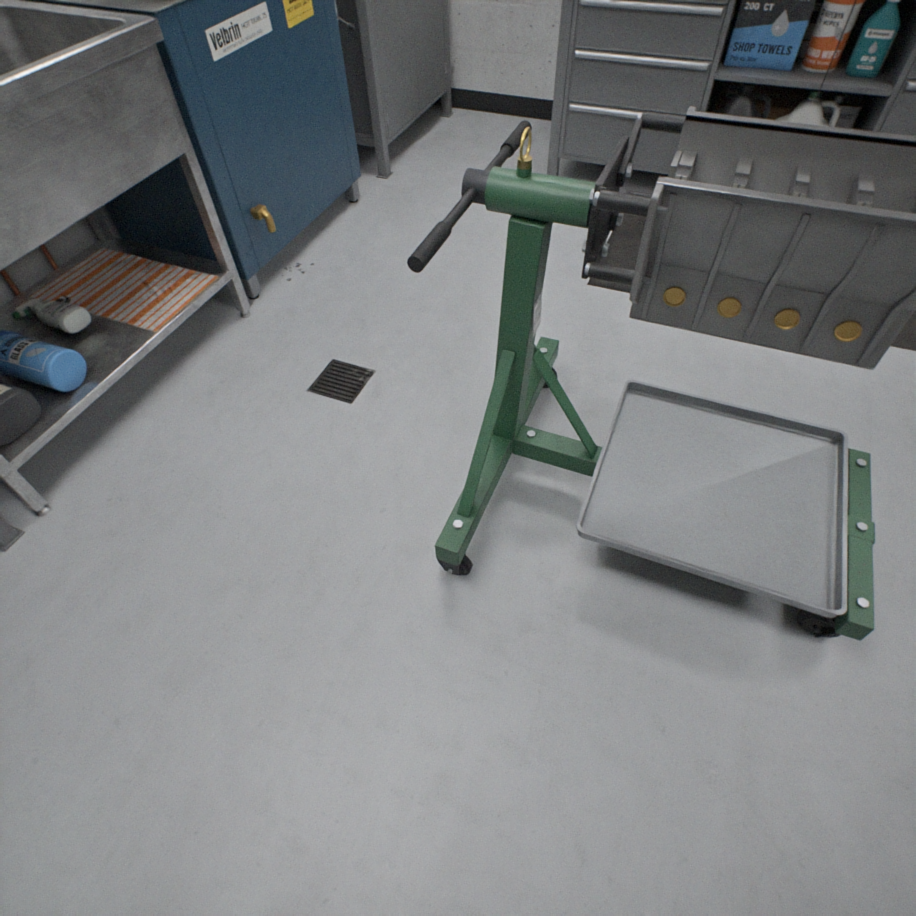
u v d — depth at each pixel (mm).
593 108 2441
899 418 1786
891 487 1627
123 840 1153
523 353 1323
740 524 1368
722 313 1027
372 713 1287
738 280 977
